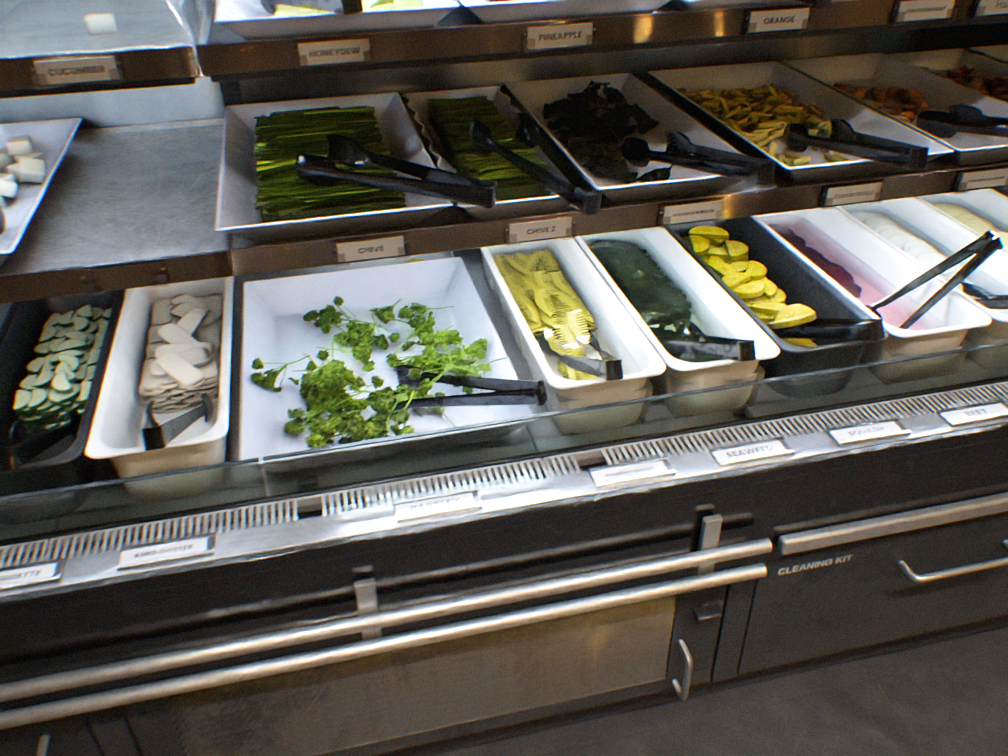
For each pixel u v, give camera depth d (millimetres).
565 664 1253
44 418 1214
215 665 1080
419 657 1167
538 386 1161
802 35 1163
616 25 1064
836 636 1367
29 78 947
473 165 1152
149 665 1009
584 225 1117
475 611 1138
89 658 1025
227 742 1173
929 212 1565
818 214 1611
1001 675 1454
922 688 1435
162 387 1225
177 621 1026
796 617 1315
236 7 1070
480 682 1230
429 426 1211
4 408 1191
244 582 1018
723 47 1606
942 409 1204
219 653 1023
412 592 1091
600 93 1521
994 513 1286
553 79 1513
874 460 1151
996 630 1531
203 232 1099
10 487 1024
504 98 1450
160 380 1238
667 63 1598
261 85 1455
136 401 1233
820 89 1457
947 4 1145
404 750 1318
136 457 1040
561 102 1432
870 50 1678
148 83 1008
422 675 1191
